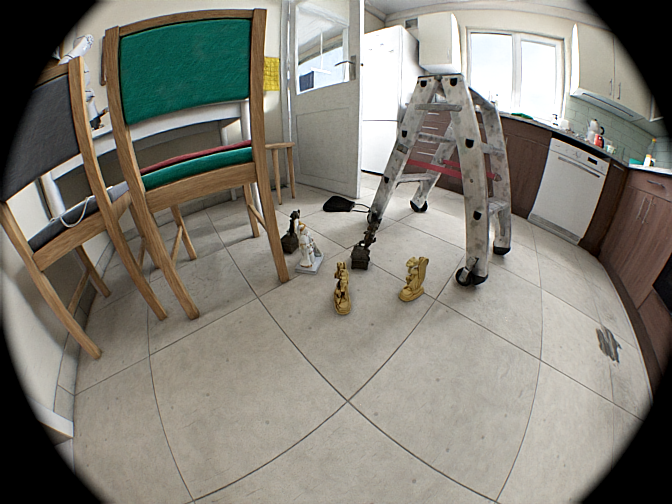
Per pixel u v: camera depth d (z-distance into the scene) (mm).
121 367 303
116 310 476
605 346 262
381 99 1767
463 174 583
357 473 226
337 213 1253
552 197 1018
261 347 479
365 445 279
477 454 212
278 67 1214
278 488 187
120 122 196
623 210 432
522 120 950
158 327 471
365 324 556
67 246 200
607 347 252
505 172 694
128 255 376
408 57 1435
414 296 632
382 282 711
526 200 1227
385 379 410
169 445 194
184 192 407
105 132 328
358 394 381
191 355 419
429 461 229
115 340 369
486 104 584
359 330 538
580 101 603
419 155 1869
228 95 336
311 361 454
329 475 222
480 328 508
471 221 613
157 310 479
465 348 458
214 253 862
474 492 137
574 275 660
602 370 203
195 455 201
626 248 384
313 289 680
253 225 949
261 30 262
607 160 495
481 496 122
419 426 302
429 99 576
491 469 168
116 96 154
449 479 183
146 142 818
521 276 702
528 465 132
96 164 223
